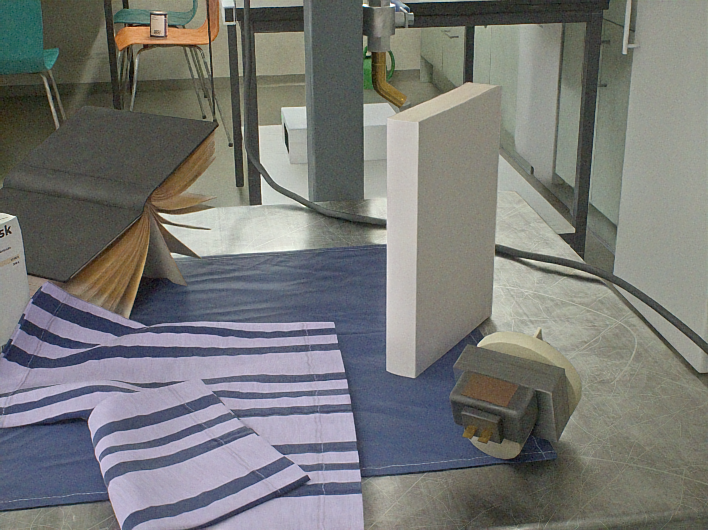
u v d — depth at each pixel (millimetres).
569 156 3463
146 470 622
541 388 624
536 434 653
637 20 2677
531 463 649
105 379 744
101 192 859
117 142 915
